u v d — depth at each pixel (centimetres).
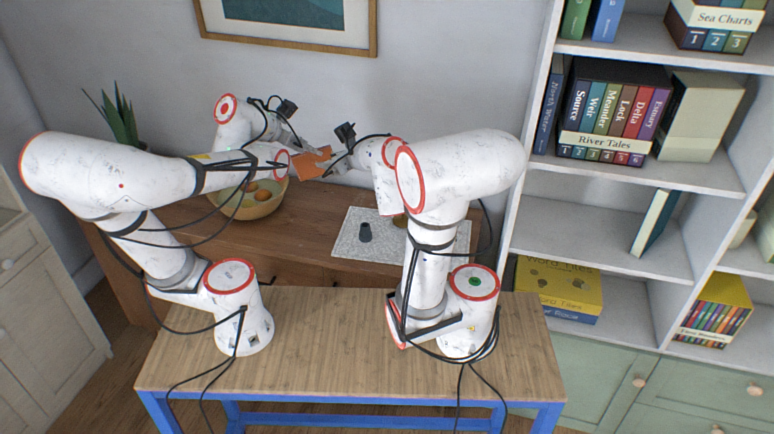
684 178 120.2
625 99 113.8
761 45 107.0
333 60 156.2
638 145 119.7
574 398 176.4
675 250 144.3
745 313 141.3
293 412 199.6
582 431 194.8
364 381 116.8
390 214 118.9
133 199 80.2
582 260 140.7
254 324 119.6
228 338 119.4
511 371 119.4
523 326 129.8
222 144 118.2
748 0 96.0
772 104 111.5
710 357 150.3
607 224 153.1
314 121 172.5
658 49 104.4
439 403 116.8
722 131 119.8
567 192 160.0
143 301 197.6
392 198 117.9
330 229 165.0
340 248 157.3
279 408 200.9
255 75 167.1
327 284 160.6
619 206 158.2
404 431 194.1
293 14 149.3
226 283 111.9
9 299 162.9
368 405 202.4
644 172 122.0
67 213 228.9
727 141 130.6
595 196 158.3
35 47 184.4
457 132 160.6
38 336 177.4
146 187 80.3
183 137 193.2
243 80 169.6
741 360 149.6
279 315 131.8
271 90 169.1
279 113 125.4
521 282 159.8
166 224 166.1
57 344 186.3
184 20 161.1
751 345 153.8
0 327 161.5
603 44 106.3
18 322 168.6
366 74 156.2
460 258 154.4
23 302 169.1
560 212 157.4
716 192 117.4
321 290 138.8
